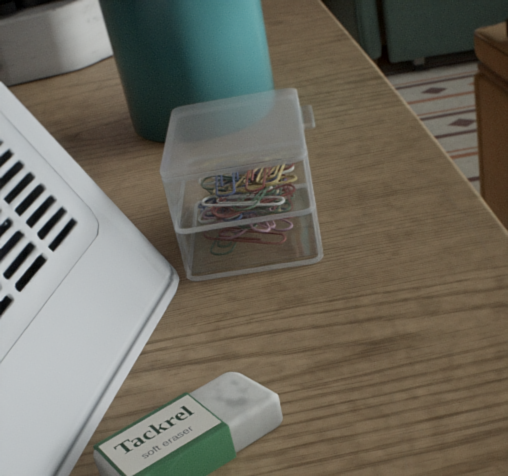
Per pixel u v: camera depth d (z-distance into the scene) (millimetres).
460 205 324
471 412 232
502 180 1532
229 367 270
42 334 257
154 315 298
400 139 382
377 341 266
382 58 2684
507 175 1500
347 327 275
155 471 222
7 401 238
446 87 2376
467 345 256
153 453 226
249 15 397
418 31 2386
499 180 1548
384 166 362
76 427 253
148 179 397
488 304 270
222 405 237
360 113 415
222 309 297
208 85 402
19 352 247
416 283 287
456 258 295
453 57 2573
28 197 331
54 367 255
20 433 237
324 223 332
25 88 566
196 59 394
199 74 398
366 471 223
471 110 2213
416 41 2404
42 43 557
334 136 397
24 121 287
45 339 257
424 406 238
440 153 363
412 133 385
